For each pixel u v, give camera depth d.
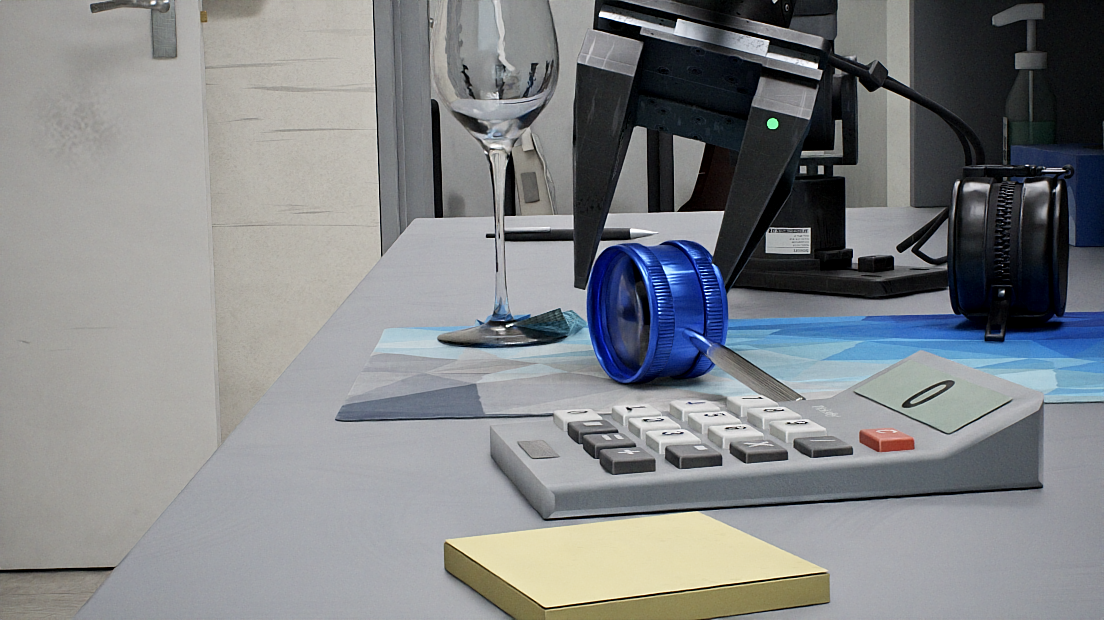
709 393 0.803
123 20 3.436
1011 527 0.558
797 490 0.593
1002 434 0.604
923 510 0.583
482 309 1.128
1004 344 0.925
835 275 1.154
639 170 7.011
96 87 3.449
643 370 0.809
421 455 0.688
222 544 0.560
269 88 3.598
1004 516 0.572
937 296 1.139
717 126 0.862
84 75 3.446
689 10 0.821
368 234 3.631
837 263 1.225
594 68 0.810
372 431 0.738
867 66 1.163
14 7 3.431
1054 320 1.011
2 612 3.286
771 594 0.476
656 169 6.792
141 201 3.473
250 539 0.566
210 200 3.511
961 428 0.612
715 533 0.524
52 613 3.272
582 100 0.813
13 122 3.454
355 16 3.585
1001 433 0.603
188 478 3.531
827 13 1.148
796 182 1.181
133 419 3.517
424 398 0.807
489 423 0.749
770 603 0.476
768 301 1.134
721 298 0.814
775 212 0.852
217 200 3.621
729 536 0.521
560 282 1.269
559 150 6.999
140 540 0.569
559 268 1.364
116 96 3.451
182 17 3.436
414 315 1.106
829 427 0.648
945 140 1.886
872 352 0.910
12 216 3.473
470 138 6.991
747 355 0.907
